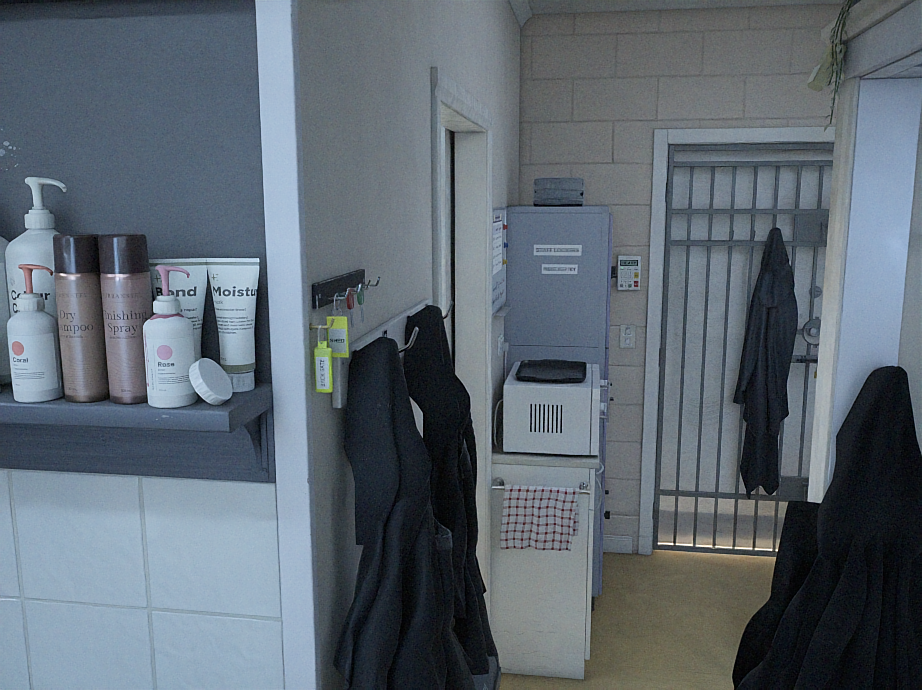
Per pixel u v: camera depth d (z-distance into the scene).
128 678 1.227
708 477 4.304
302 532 1.127
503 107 3.349
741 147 3.924
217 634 1.190
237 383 1.063
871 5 1.401
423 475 1.248
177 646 1.204
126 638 1.215
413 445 1.247
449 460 1.617
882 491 1.588
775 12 3.796
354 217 1.301
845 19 1.538
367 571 1.233
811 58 3.806
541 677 3.222
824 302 1.730
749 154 3.998
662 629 3.578
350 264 1.286
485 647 1.604
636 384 4.193
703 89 3.901
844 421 1.693
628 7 3.820
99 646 1.225
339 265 1.230
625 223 4.063
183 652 1.204
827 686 1.664
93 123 1.092
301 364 1.085
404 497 1.247
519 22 3.864
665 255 4.064
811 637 1.731
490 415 3.045
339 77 1.207
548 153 4.062
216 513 1.157
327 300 1.153
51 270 1.007
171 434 1.134
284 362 1.088
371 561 1.235
